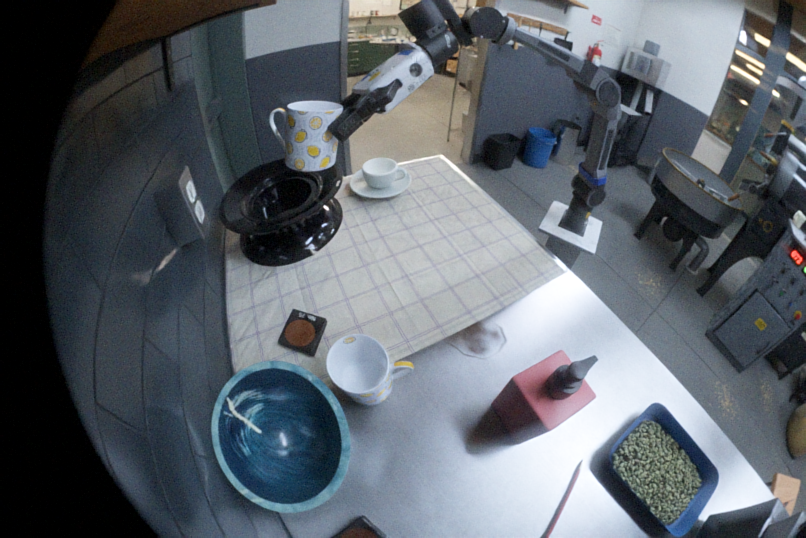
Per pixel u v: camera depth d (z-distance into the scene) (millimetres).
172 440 100
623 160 3251
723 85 2096
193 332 242
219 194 518
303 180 575
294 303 436
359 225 605
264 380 252
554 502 267
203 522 60
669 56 2470
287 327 386
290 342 369
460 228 646
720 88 2119
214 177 492
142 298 145
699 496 231
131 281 131
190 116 337
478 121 2418
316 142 313
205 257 363
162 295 190
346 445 214
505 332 473
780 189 1116
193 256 311
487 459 313
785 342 1200
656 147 3177
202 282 323
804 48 1209
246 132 1212
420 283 521
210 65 808
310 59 1293
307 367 362
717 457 287
